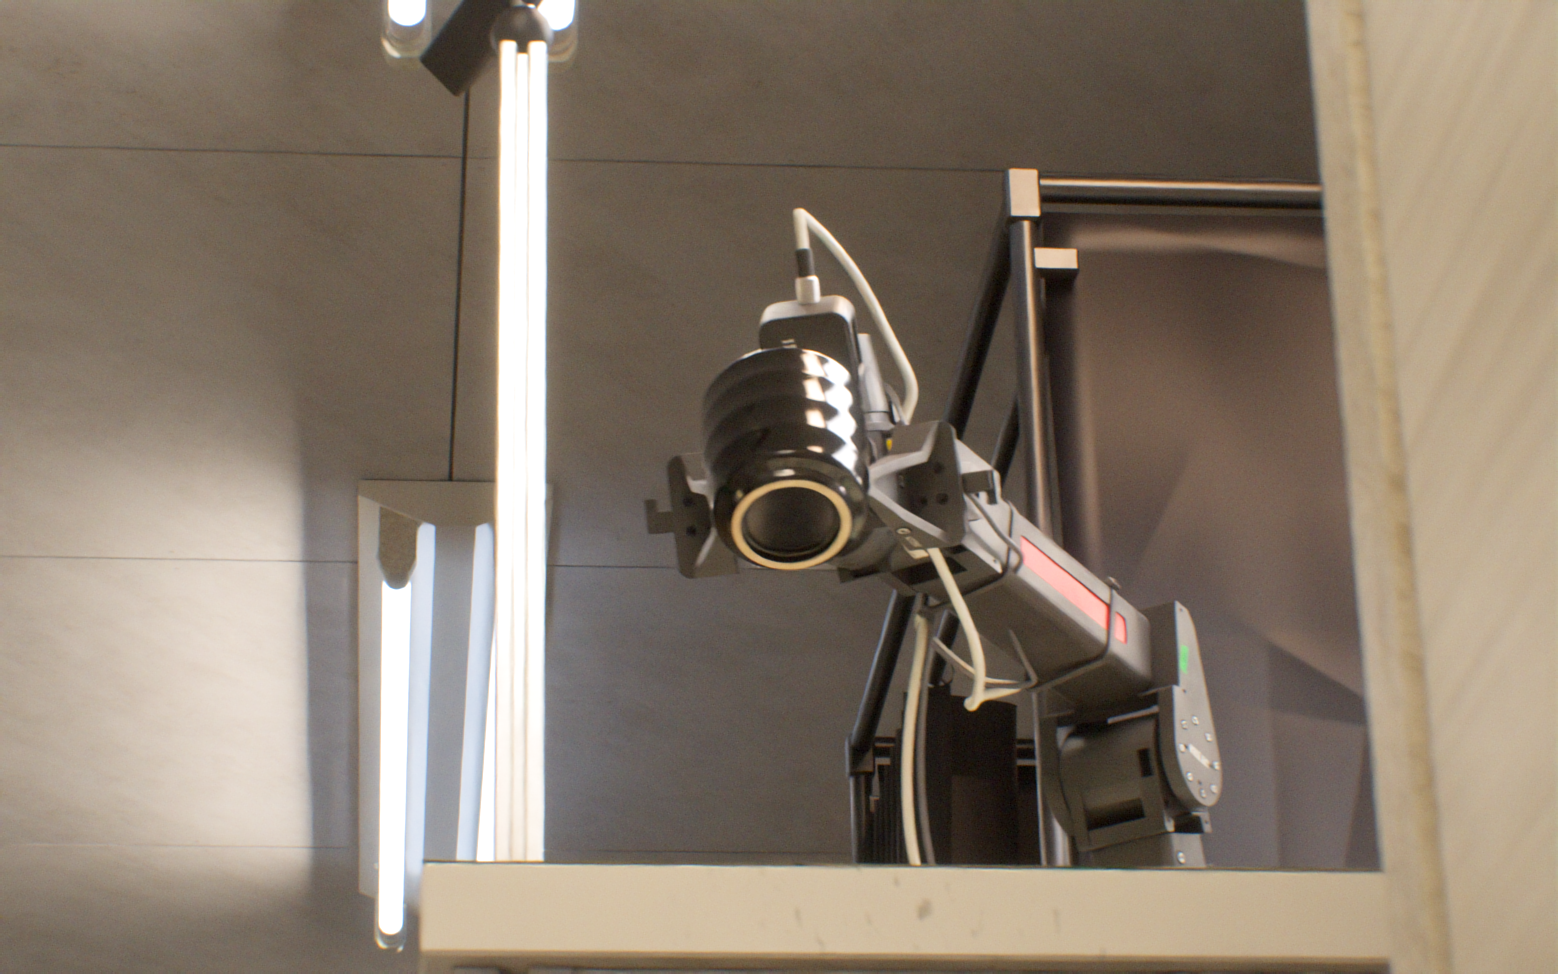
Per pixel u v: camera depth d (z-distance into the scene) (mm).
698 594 4994
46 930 6028
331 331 4362
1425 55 894
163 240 4177
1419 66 900
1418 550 892
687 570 2049
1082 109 3981
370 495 4674
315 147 4016
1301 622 3165
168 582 4931
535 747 1725
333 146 4015
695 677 5226
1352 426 947
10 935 6044
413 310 4323
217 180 4070
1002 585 2243
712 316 4349
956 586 2244
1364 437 935
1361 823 3091
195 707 5280
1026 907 1407
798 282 2092
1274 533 3200
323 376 4455
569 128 3994
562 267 4246
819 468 1906
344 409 4527
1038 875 1413
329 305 4309
